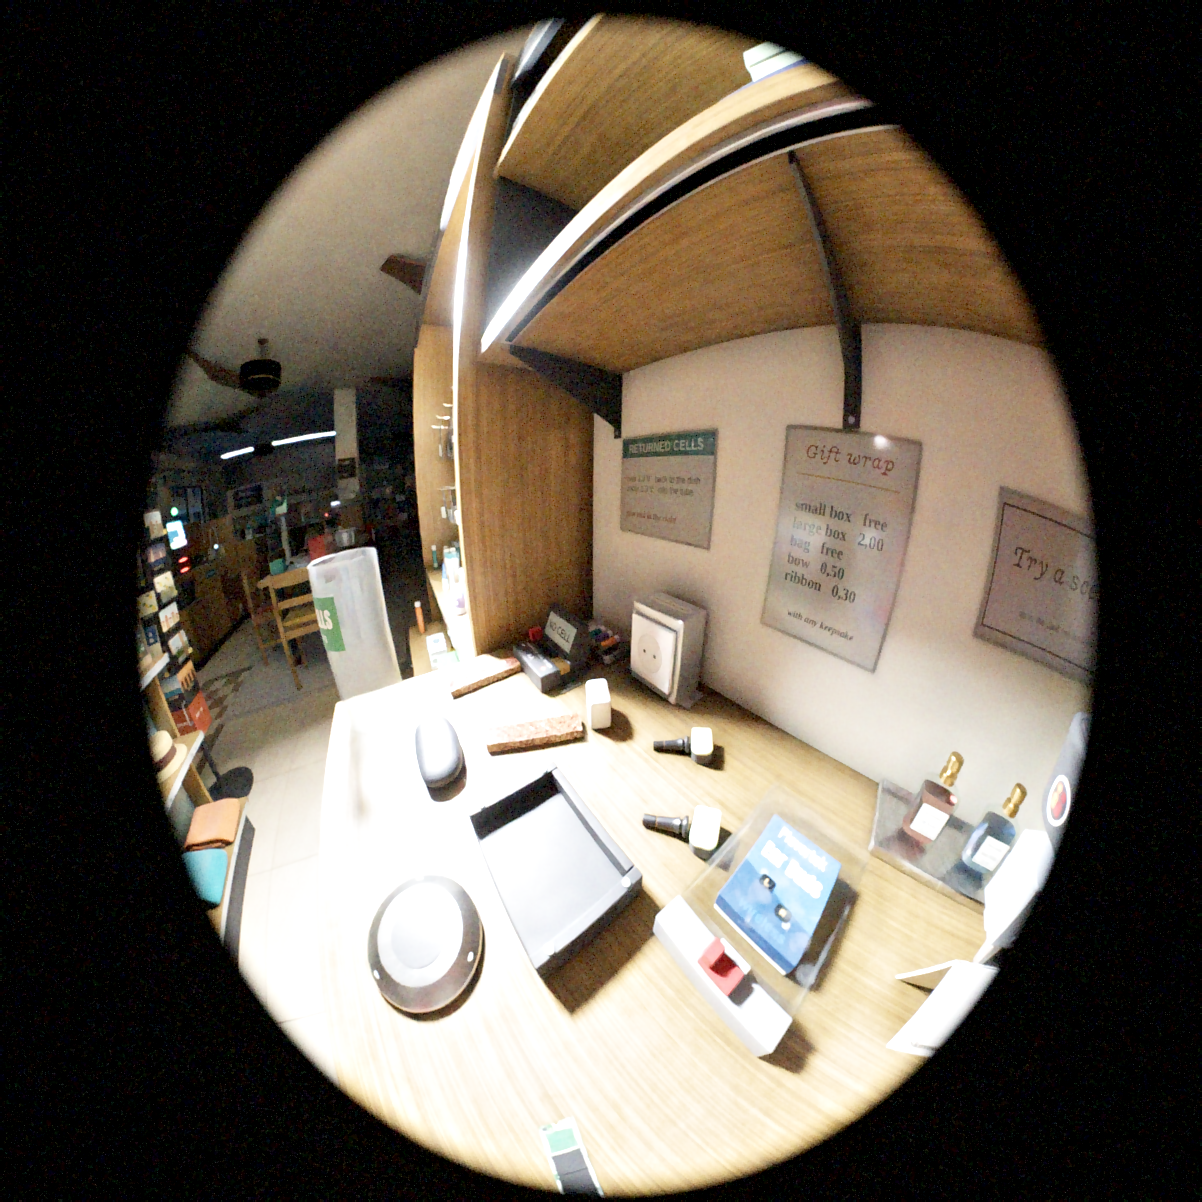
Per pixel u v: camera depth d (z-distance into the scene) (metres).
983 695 0.163
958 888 0.121
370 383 3.527
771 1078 0.074
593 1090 0.081
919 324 0.153
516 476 0.508
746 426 0.336
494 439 0.463
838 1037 0.081
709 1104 0.069
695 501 0.418
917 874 0.152
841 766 0.297
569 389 0.430
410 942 0.130
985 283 0.063
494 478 0.481
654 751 0.341
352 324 1.937
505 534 0.521
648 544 0.511
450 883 0.180
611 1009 0.125
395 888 0.163
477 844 0.223
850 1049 0.070
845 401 0.237
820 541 0.293
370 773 0.260
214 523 1.833
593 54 0.104
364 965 0.107
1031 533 0.110
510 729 0.344
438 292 0.987
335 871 0.156
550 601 0.624
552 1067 0.091
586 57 0.107
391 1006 0.093
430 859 0.199
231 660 1.602
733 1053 0.094
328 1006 0.069
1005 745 0.138
